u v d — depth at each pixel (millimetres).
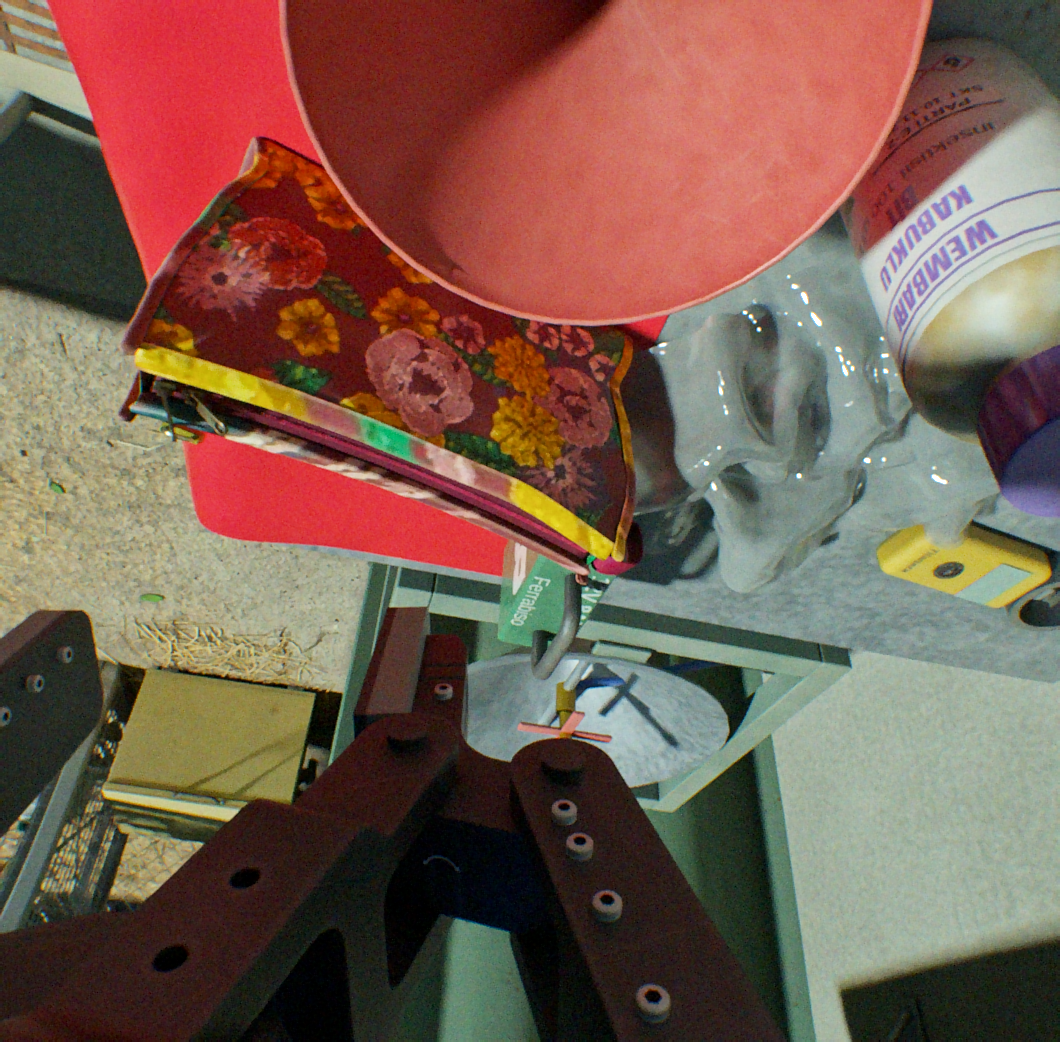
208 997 56
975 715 853
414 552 555
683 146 227
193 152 334
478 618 680
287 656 2471
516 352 348
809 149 206
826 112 199
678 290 230
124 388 1627
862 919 959
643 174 232
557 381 355
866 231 275
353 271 320
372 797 86
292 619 2309
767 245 218
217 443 469
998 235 219
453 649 129
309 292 303
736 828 1217
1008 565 503
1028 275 210
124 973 58
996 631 608
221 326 280
